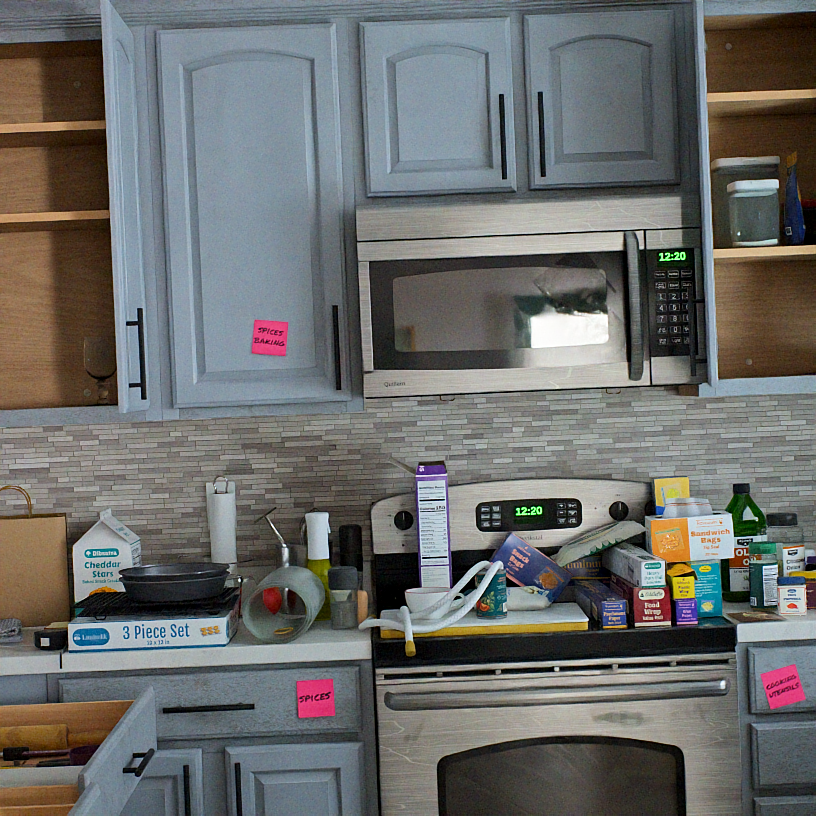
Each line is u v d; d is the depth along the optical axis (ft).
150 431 14.498
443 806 12.439
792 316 14.535
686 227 13.202
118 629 12.468
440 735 12.420
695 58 12.591
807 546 14.542
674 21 13.525
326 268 13.449
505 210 13.150
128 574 12.653
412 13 13.480
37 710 11.955
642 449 14.559
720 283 14.522
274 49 13.417
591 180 13.467
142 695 11.704
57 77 14.417
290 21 13.483
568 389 13.297
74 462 14.488
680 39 13.528
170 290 13.444
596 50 13.454
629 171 13.470
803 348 14.541
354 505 14.534
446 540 13.476
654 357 13.186
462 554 14.282
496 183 13.457
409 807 12.425
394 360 13.160
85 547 13.905
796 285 14.532
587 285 13.220
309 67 13.448
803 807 12.561
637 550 13.202
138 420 13.517
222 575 12.838
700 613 12.878
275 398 13.459
